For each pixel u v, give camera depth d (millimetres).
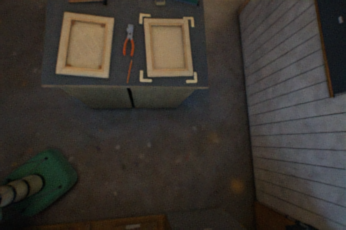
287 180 1596
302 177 1446
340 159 1168
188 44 1190
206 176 1998
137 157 1924
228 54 2264
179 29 1217
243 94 2211
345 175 1140
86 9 1146
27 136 1804
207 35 2262
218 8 2344
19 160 1763
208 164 2021
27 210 1554
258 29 1969
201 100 2122
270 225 1768
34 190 1464
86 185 1814
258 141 1987
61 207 1754
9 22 1944
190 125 2058
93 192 1814
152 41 1176
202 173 1997
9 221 1677
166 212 1883
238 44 2306
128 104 1794
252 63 2091
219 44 2267
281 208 1667
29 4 2003
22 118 1822
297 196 1494
